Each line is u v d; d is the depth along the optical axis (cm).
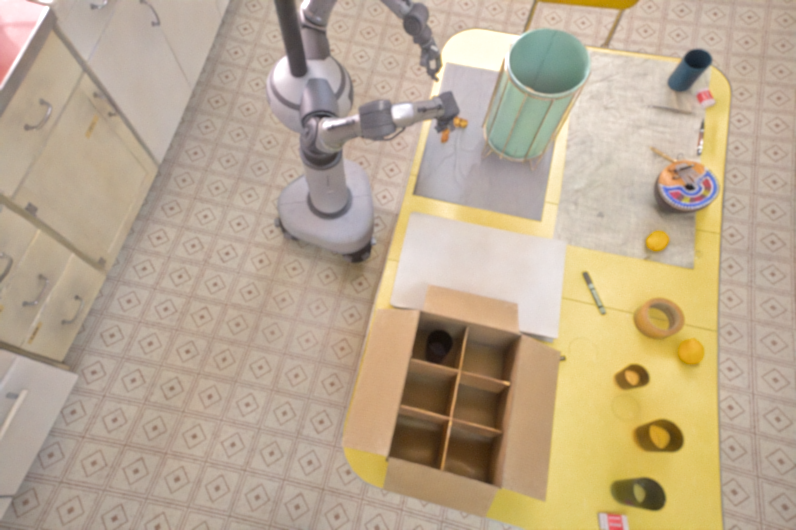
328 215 216.2
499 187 165.5
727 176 256.3
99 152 201.3
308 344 224.0
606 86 179.2
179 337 224.4
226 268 235.9
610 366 145.9
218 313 228.4
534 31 142.1
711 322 151.0
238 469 206.4
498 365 144.8
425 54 154.3
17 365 178.1
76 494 203.6
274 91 154.4
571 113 175.5
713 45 282.9
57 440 210.0
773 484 209.5
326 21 158.5
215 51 278.0
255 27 284.1
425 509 202.4
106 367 219.7
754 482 209.4
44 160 177.0
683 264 156.9
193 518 200.7
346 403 215.5
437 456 136.1
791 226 247.4
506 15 290.0
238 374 219.2
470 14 290.1
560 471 136.1
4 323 177.2
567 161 169.1
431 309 133.4
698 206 153.2
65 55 177.4
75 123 187.5
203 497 203.1
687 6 291.6
